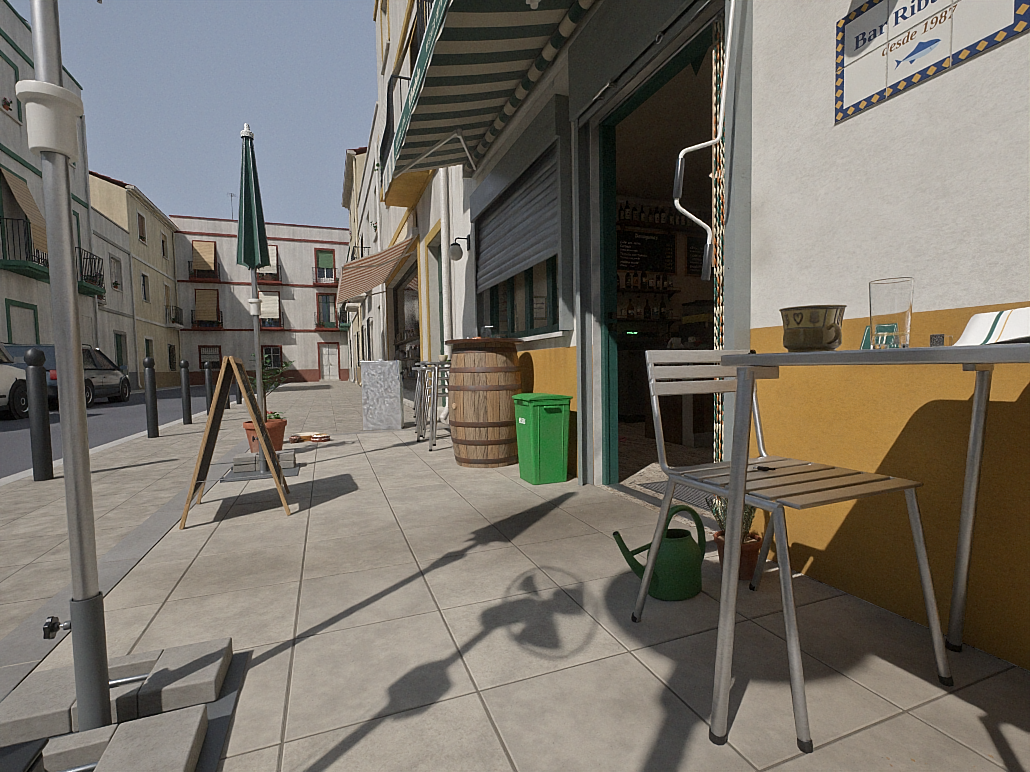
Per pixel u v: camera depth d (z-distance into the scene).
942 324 1.265
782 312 0.902
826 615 1.396
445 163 4.700
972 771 0.860
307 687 1.125
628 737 0.954
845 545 1.528
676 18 2.051
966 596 1.192
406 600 1.538
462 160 4.757
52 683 1.057
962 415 1.233
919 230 1.306
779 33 1.674
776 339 1.732
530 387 3.839
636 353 6.021
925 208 1.291
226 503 2.724
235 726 1.006
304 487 3.061
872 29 1.390
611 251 2.898
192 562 1.890
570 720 1.004
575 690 1.096
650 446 4.326
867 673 1.135
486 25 2.727
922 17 1.275
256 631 1.373
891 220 1.369
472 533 2.148
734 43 1.753
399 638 1.322
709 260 1.634
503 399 3.496
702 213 6.988
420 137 3.973
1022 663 1.143
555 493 2.794
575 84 2.771
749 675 1.136
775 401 1.746
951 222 1.239
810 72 1.575
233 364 2.337
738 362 0.899
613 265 2.907
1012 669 1.139
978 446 1.145
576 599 1.522
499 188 4.000
